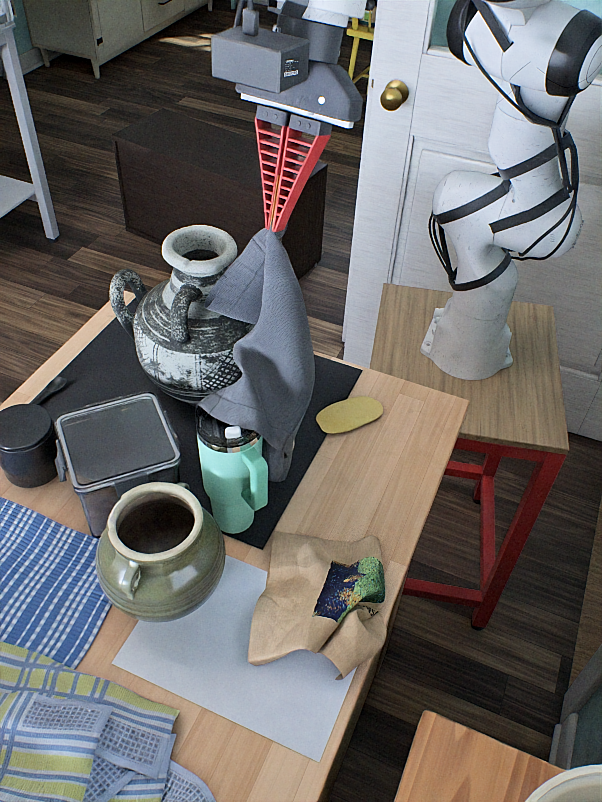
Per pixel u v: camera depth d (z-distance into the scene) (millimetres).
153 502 829
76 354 1158
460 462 2030
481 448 1355
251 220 2611
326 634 781
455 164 1862
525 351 1503
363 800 1535
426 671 1739
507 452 1351
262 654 790
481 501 1958
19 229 3006
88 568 884
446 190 1232
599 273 1912
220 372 962
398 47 1717
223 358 949
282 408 835
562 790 616
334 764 1247
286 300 761
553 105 1047
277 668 806
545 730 1653
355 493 984
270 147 698
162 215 2860
